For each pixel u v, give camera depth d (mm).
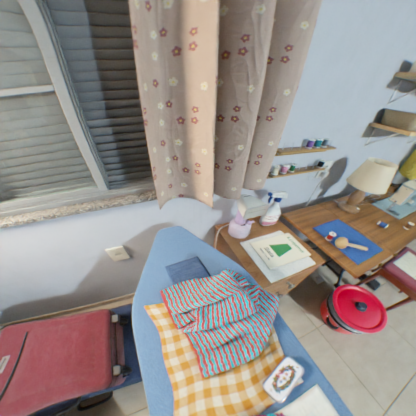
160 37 295
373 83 622
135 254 843
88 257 738
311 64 490
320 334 973
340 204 977
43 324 641
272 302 421
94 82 427
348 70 544
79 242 661
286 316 1081
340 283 1277
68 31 332
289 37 320
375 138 904
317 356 868
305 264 696
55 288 808
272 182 835
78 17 321
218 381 299
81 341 599
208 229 915
